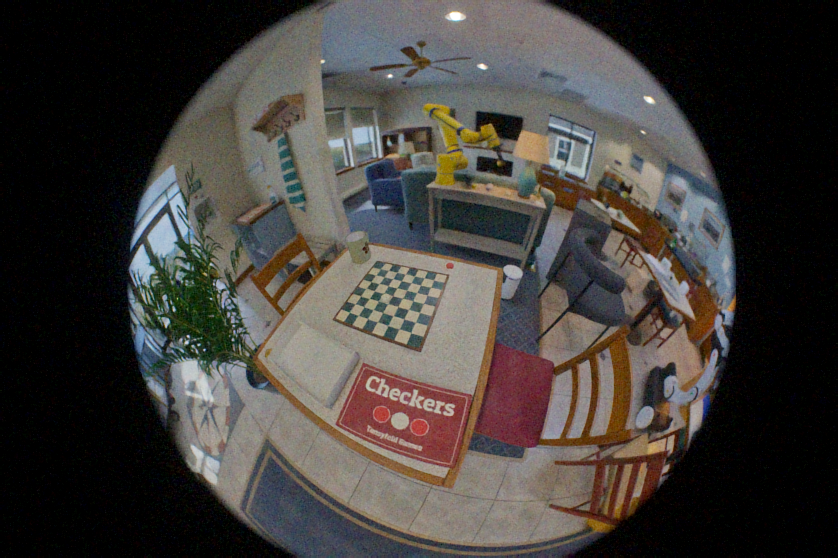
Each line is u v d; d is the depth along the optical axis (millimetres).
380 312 602
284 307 1539
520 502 452
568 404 881
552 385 659
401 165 4351
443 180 1525
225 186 1149
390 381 412
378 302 633
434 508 497
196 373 699
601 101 1056
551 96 1989
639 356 953
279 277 1730
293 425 788
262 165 1133
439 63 1510
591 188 2871
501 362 726
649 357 895
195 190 664
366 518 395
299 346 497
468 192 1440
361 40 598
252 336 1253
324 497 450
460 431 323
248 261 1936
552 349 1209
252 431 626
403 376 456
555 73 985
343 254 858
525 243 1832
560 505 328
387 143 4198
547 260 2001
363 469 669
